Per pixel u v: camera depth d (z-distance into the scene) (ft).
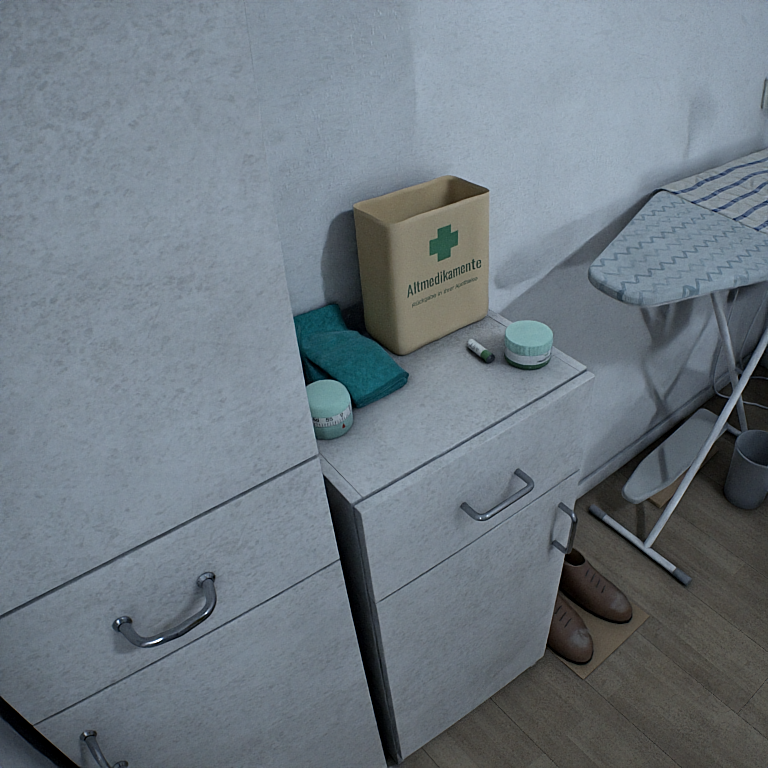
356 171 2.932
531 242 3.908
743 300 6.444
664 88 3.977
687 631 4.793
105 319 1.453
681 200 4.040
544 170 3.672
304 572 2.362
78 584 1.753
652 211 3.899
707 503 5.825
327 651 2.729
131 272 1.439
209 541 1.998
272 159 2.650
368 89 2.747
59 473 1.558
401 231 2.740
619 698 4.415
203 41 1.269
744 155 5.064
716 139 4.666
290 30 2.394
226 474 1.912
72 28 1.091
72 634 1.821
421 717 3.763
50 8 1.044
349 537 2.626
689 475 5.225
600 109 3.704
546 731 4.272
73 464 1.573
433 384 2.957
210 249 1.538
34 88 1.106
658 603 5.034
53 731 1.956
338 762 3.414
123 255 1.407
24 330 1.336
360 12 2.526
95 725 2.072
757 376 7.269
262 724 2.724
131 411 1.613
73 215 1.288
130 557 1.830
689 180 4.286
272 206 1.584
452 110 3.075
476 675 3.929
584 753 4.107
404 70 2.802
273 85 2.479
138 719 2.199
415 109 2.947
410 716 3.653
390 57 2.726
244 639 2.344
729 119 4.655
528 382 2.930
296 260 2.978
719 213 3.864
